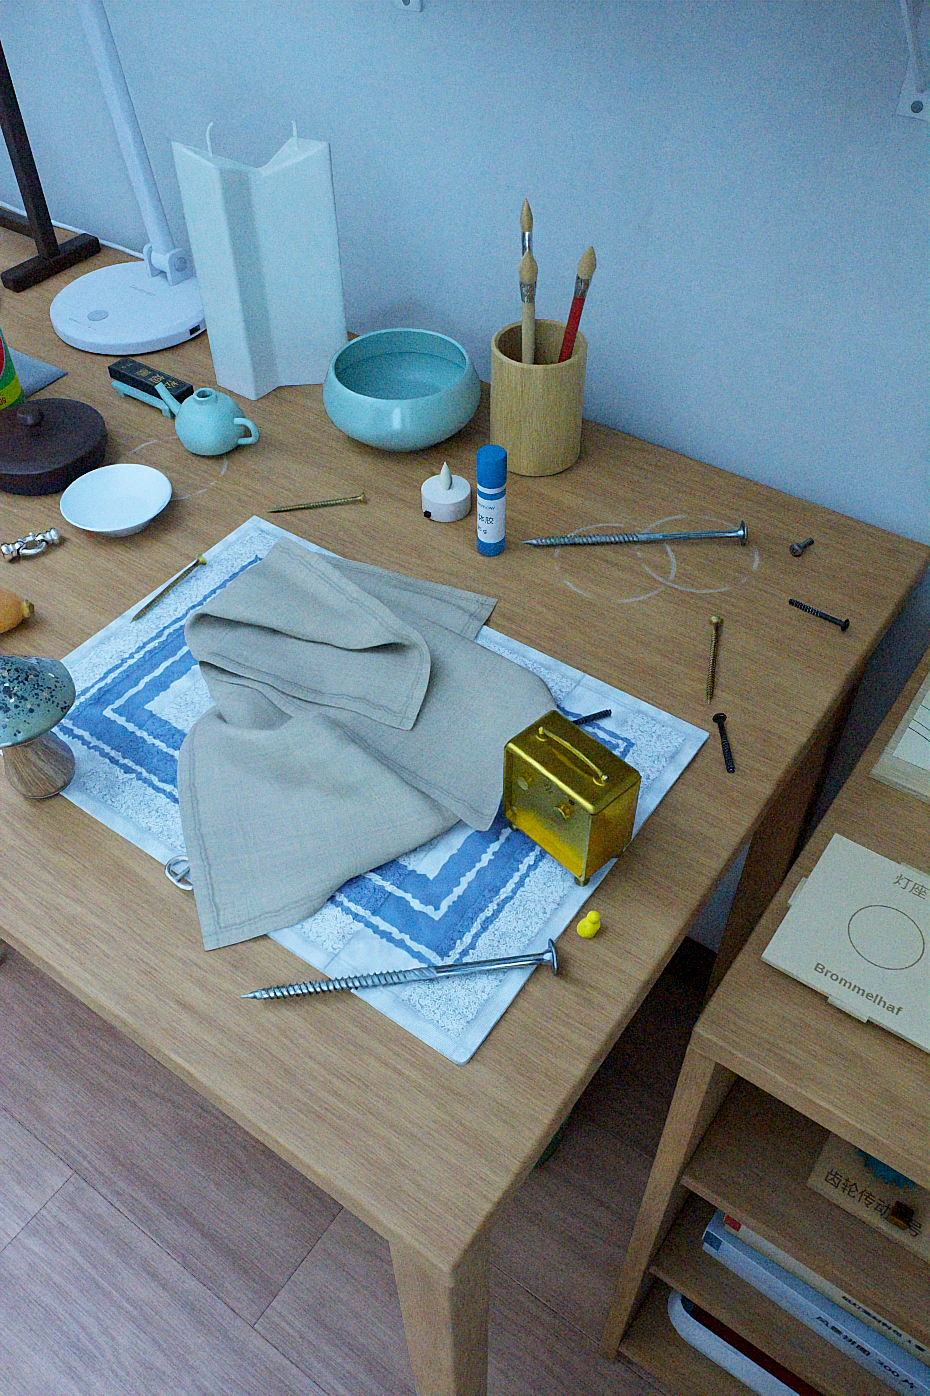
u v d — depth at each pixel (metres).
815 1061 0.601
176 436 0.924
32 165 1.053
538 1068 0.548
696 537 0.812
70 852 0.640
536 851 0.631
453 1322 0.623
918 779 0.723
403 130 0.893
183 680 0.727
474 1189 0.509
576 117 0.799
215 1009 0.572
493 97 0.828
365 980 0.568
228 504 0.860
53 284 1.108
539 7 0.766
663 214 0.805
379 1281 1.175
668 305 0.847
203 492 0.871
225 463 0.897
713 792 0.663
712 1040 0.612
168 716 0.705
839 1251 0.741
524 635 0.757
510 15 0.782
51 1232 1.213
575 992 0.576
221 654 0.720
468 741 0.683
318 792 0.653
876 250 0.731
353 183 0.956
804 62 0.688
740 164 0.750
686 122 0.754
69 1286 1.176
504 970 0.580
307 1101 0.539
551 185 0.844
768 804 0.669
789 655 0.740
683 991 1.397
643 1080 1.320
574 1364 1.120
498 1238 1.202
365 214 0.969
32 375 0.988
